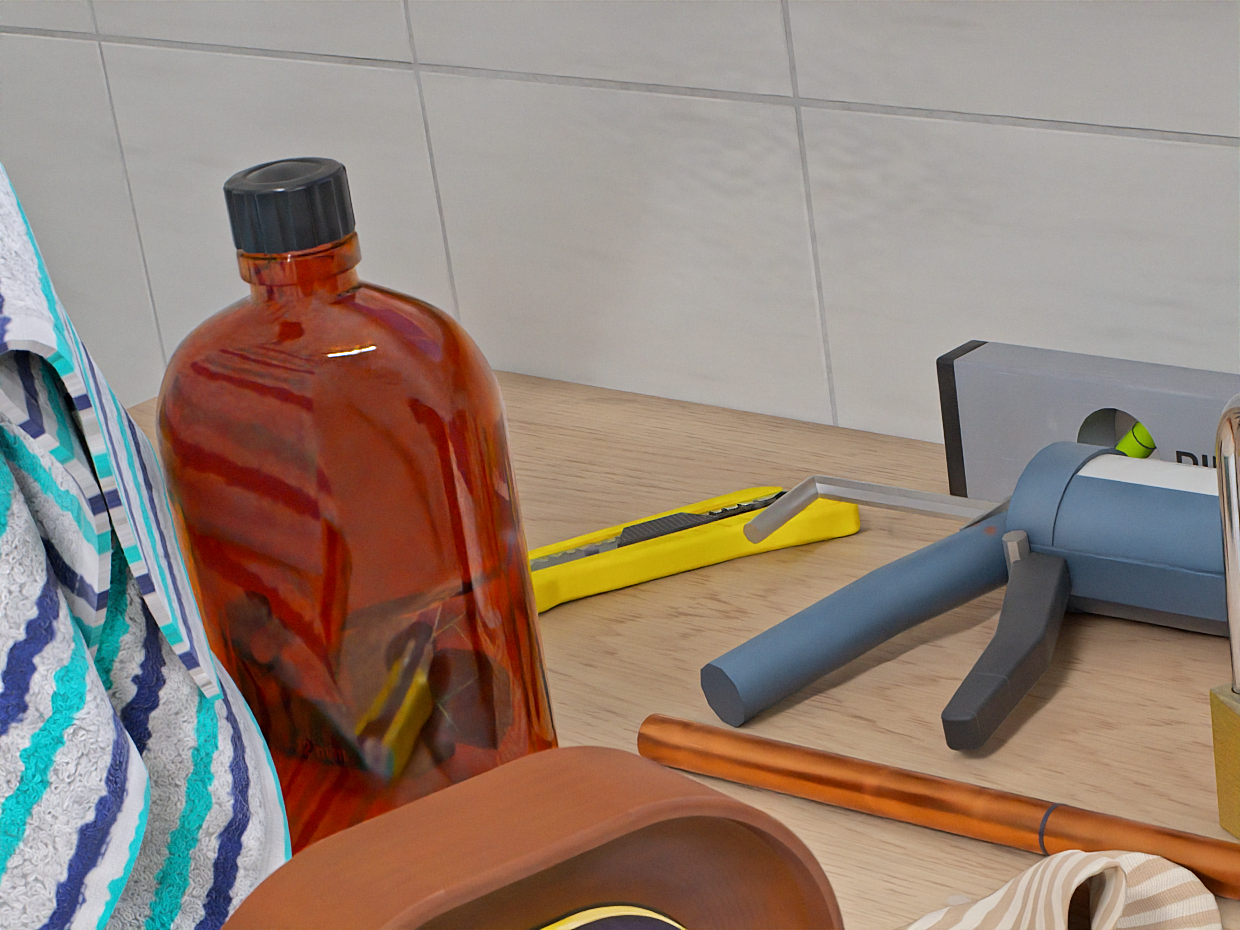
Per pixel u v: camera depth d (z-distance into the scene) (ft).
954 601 3.730
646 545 4.030
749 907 2.509
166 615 2.964
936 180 4.179
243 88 4.946
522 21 4.527
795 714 3.657
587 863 2.422
